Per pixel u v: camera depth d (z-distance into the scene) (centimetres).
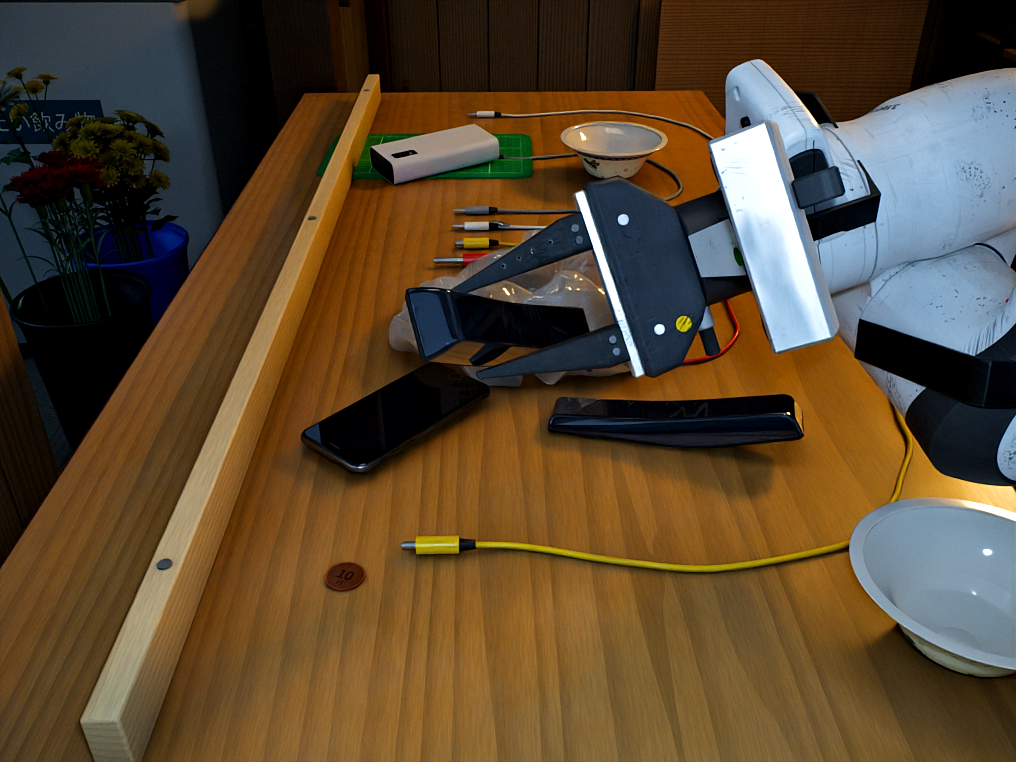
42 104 188.8
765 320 37.4
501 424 68.5
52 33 181.8
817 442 66.7
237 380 66.1
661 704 47.0
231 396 64.3
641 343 48.1
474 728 45.8
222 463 57.8
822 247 45.7
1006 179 45.8
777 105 42.2
